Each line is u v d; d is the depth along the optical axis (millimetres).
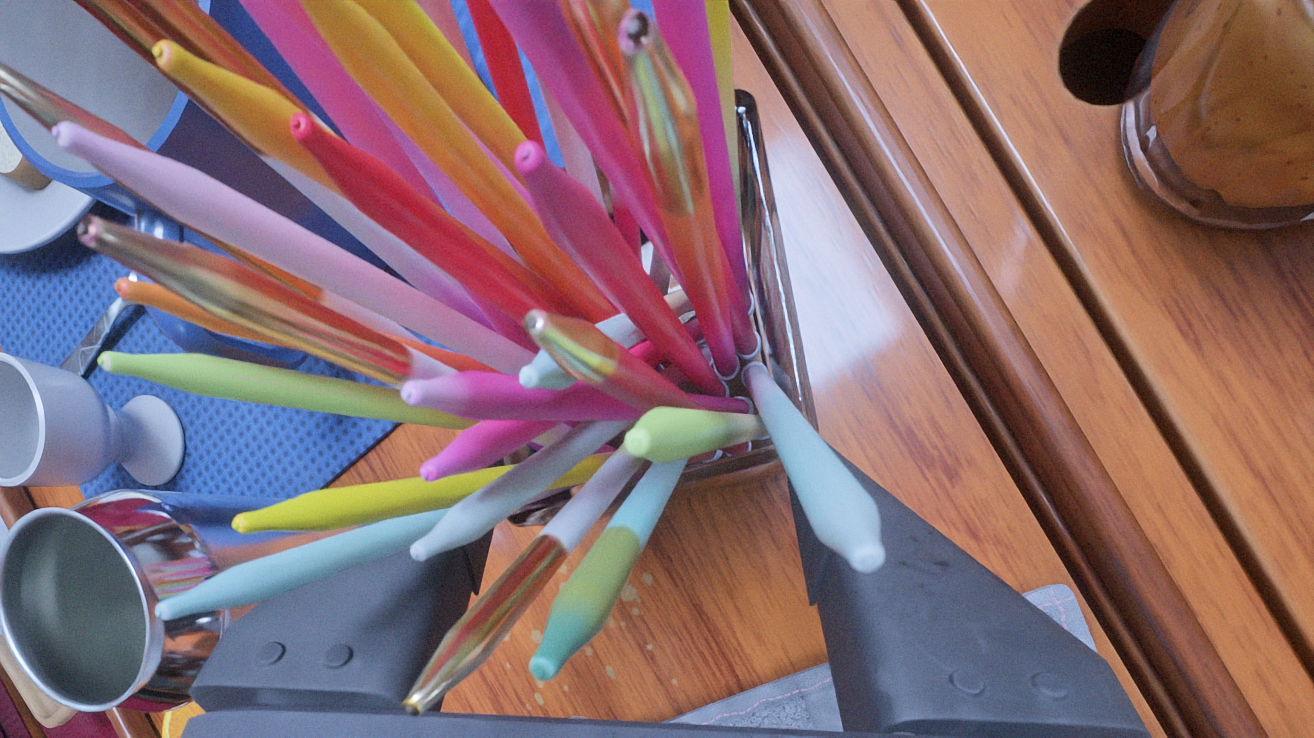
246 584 71
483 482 94
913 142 182
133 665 197
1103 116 168
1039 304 178
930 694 85
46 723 660
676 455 54
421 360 73
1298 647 175
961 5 174
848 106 171
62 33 174
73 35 176
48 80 173
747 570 214
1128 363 177
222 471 276
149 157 55
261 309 52
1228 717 163
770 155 194
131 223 272
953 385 188
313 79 68
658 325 83
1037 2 169
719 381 158
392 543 93
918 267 180
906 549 106
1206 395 170
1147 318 171
